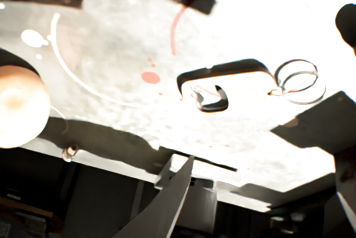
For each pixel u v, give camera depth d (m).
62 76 0.182
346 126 0.150
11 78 0.151
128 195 2.173
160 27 0.124
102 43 0.143
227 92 0.151
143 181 1.831
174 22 0.117
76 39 0.143
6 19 0.131
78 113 0.231
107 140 0.273
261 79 0.131
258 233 1.807
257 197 0.332
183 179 0.088
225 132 0.206
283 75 0.131
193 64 0.145
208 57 0.135
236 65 0.136
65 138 0.291
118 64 0.159
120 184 2.192
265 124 0.181
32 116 0.165
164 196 0.080
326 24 0.089
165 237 0.068
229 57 0.132
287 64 0.122
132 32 0.131
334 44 0.097
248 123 0.186
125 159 0.312
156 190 2.232
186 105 0.185
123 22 0.125
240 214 2.183
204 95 0.169
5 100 0.151
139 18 0.120
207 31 0.119
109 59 0.156
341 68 0.108
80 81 0.184
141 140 0.256
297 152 0.203
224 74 0.139
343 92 0.123
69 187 2.041
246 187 0.308
